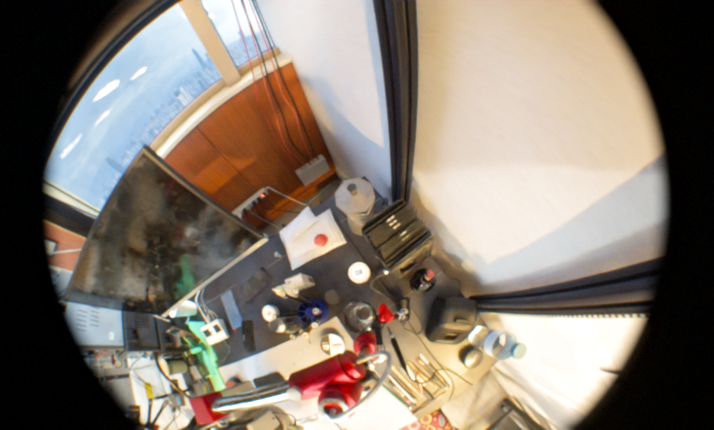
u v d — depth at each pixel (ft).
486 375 2.306
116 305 0.626
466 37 0.438
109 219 0.420
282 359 1.389
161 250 0.796
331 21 0.989
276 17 1.652
